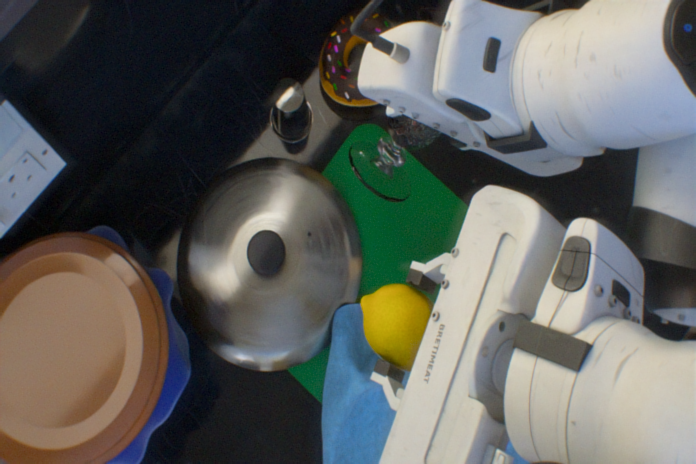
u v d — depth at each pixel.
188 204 0.919
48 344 0.750
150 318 0.754
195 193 0.922
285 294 0.863
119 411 0.735
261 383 0.880
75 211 0.916
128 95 0.865
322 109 0.944
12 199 0.733
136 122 0.920
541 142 0.553
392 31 0.621
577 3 0.975
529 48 0.547
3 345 0.748
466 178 0.929
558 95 0.524
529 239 0.522
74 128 0.816
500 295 0.532
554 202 0.925
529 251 0.520
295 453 0.865
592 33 0.492
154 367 0.746
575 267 0.482
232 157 0.931
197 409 0.873
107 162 0.923
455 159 0.934
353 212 0.915
